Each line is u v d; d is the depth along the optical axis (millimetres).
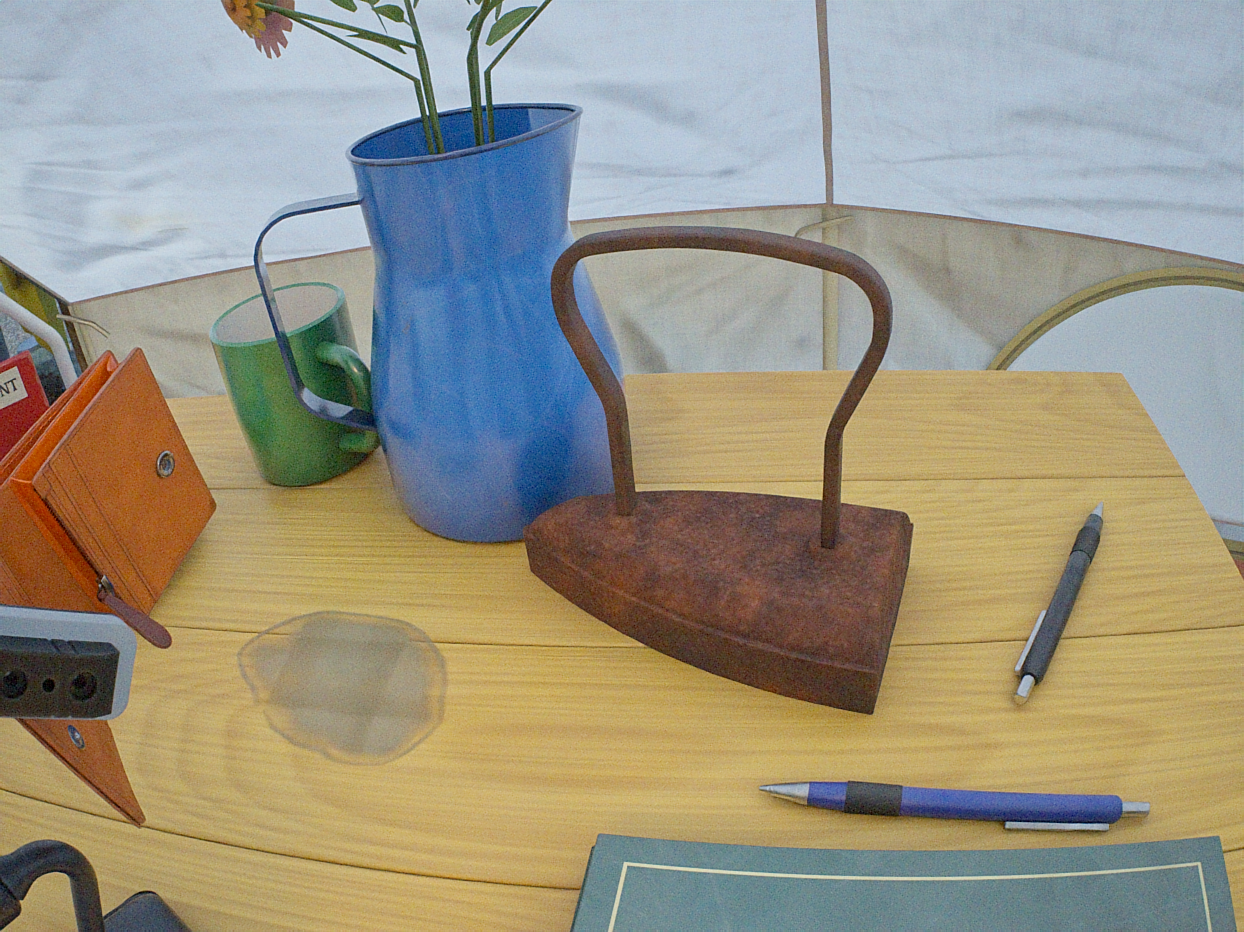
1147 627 358
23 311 1222
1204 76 599
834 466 340
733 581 360
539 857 310
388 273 409
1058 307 1150
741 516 393
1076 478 453
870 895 259
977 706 341
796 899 262
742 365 1365
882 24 723
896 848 294
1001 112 814
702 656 372
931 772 319
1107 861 250
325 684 389
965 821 298
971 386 539
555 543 408
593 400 440
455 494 443
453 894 299
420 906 295
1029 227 1099
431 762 350
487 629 411
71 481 212
